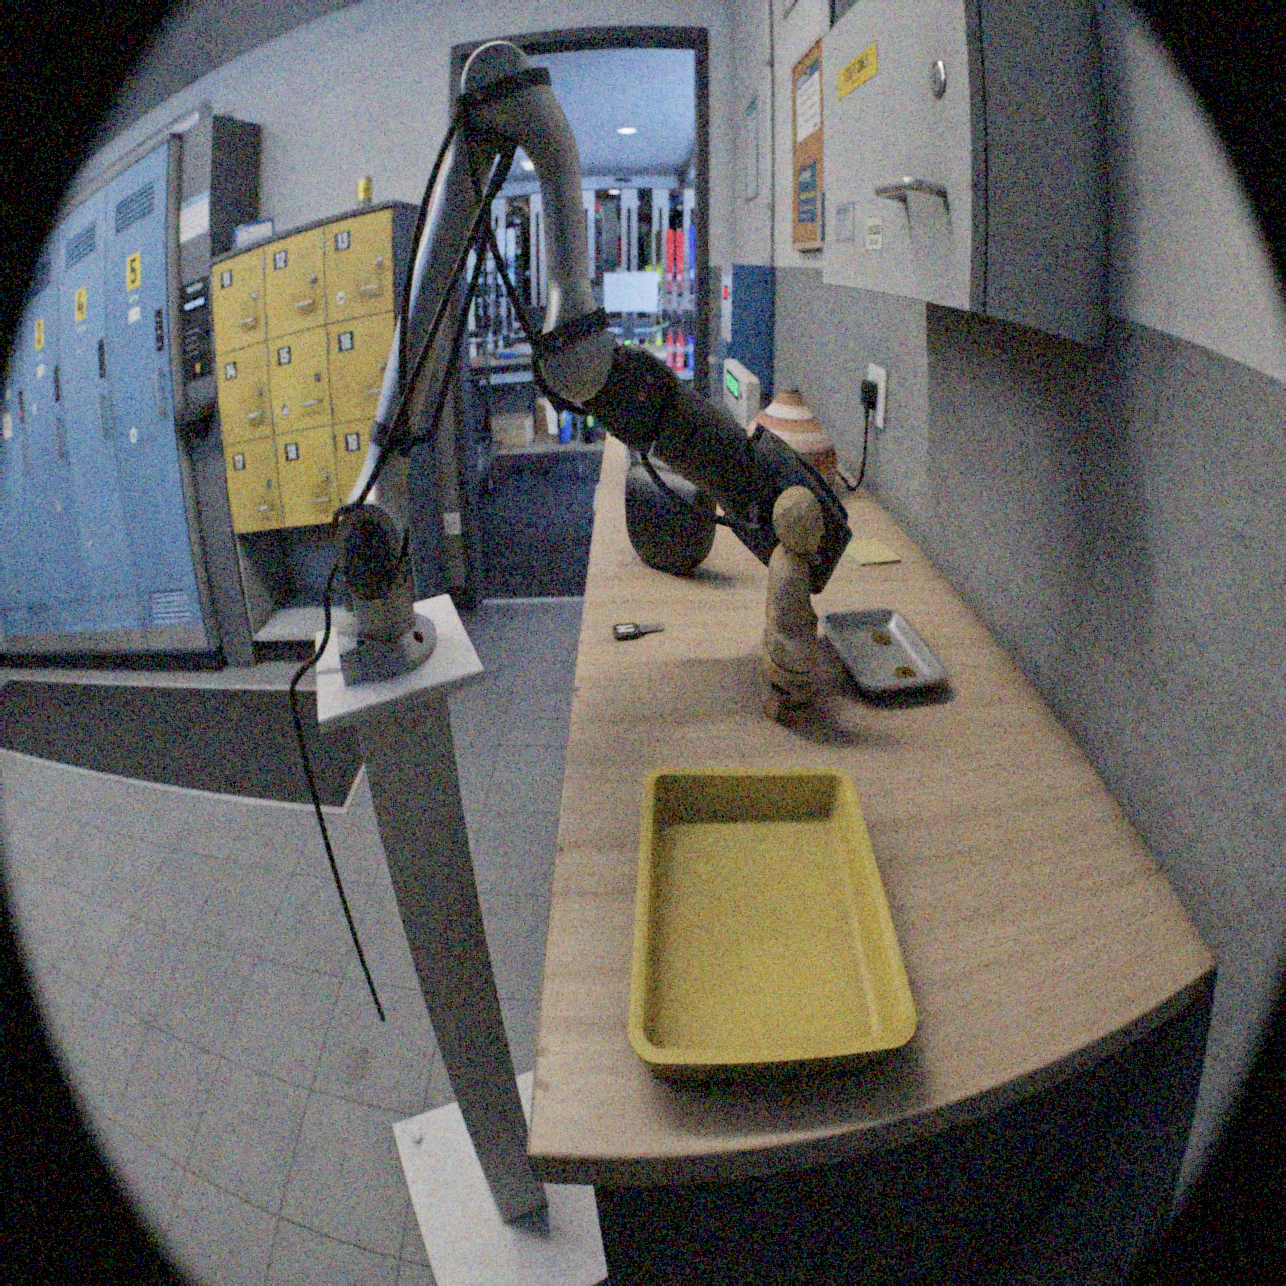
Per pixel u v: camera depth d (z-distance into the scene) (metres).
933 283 0.502
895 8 0.469
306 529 2.845
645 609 0.758
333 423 2.265
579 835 0.466
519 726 2.316
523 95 0.452
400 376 0.467
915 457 0.935
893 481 1.032
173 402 2.067
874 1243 0.376
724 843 0.453
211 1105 1.005
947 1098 0.284
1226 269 0.267
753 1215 0.329
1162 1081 0.329
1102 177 0.391
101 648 2.422
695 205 2.552
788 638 0.555
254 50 1.965
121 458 2.101
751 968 0.366
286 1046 1.201
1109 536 0.475
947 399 0.809
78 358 1.885
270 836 1.766
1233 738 0.306
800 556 0.553
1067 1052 0.286
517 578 3.359
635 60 3.550
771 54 1.587
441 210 0.483
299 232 1.996
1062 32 0.343
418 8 2.046
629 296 4.232
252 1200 0.863
